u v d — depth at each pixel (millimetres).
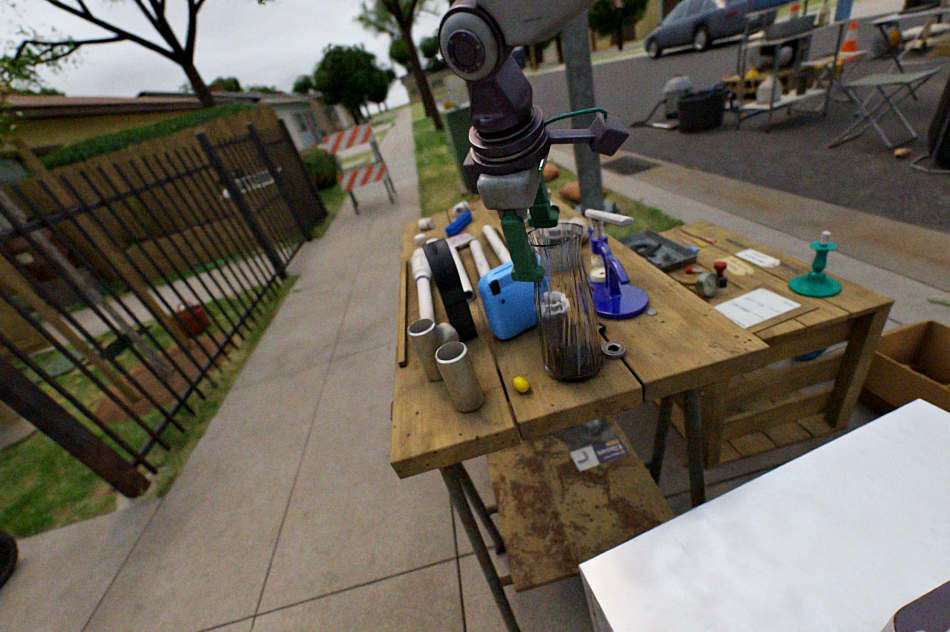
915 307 1405
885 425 521
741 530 463
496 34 242
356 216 4968
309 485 1439
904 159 2408
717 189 2773
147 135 4975
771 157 3009
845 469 489
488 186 326
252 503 1437
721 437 1037
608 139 312
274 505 1403
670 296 609
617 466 900
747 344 485
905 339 1122
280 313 2908
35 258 4638
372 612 1021
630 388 475
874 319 890
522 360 572
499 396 522
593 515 822
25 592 1366
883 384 1051
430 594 1021
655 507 803
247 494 1481
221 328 2448
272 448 1664
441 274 568
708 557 449
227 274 4234
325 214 5276
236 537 1330
